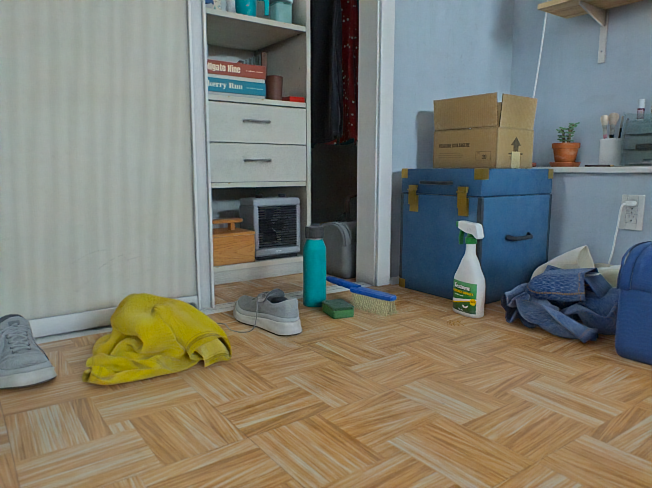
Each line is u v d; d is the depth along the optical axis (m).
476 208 1.553
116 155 1.324
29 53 1.187
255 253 1.961
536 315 1.307
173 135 1.405
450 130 1.746
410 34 1.819
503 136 1.624
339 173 2.644
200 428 0.839
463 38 1.981
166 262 1.435
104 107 1.294
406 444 0.791
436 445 0.788
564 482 0.696
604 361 1.134
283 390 0.983
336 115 1.950
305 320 1.437
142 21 1.323
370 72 1.776
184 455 0.760
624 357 1.147
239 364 1.113
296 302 1.311
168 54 1.371
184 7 1.381
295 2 1.990
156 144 1.381
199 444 0.790
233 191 2.307
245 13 1.853
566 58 1.980
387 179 1.819
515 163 1.680
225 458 0.752
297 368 1.092
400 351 1.194
